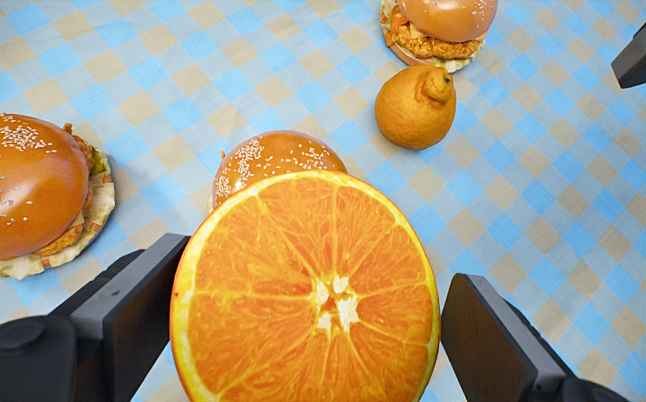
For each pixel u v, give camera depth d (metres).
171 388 0.241
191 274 0.074
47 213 0.211
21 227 0.204
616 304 0.307
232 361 0.072
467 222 0.310
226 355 0.072
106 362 0.057
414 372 0.090
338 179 0.098
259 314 0.077
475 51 0.348
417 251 0.103
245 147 0.234
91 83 0.299
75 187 0.223
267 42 0.337
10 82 0.289
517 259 0.307
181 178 0.286
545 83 0.371
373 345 0.087
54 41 0.306
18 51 0.298
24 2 0.313
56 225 0.216
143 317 0.066
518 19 0.394
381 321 0.091
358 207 0.099
